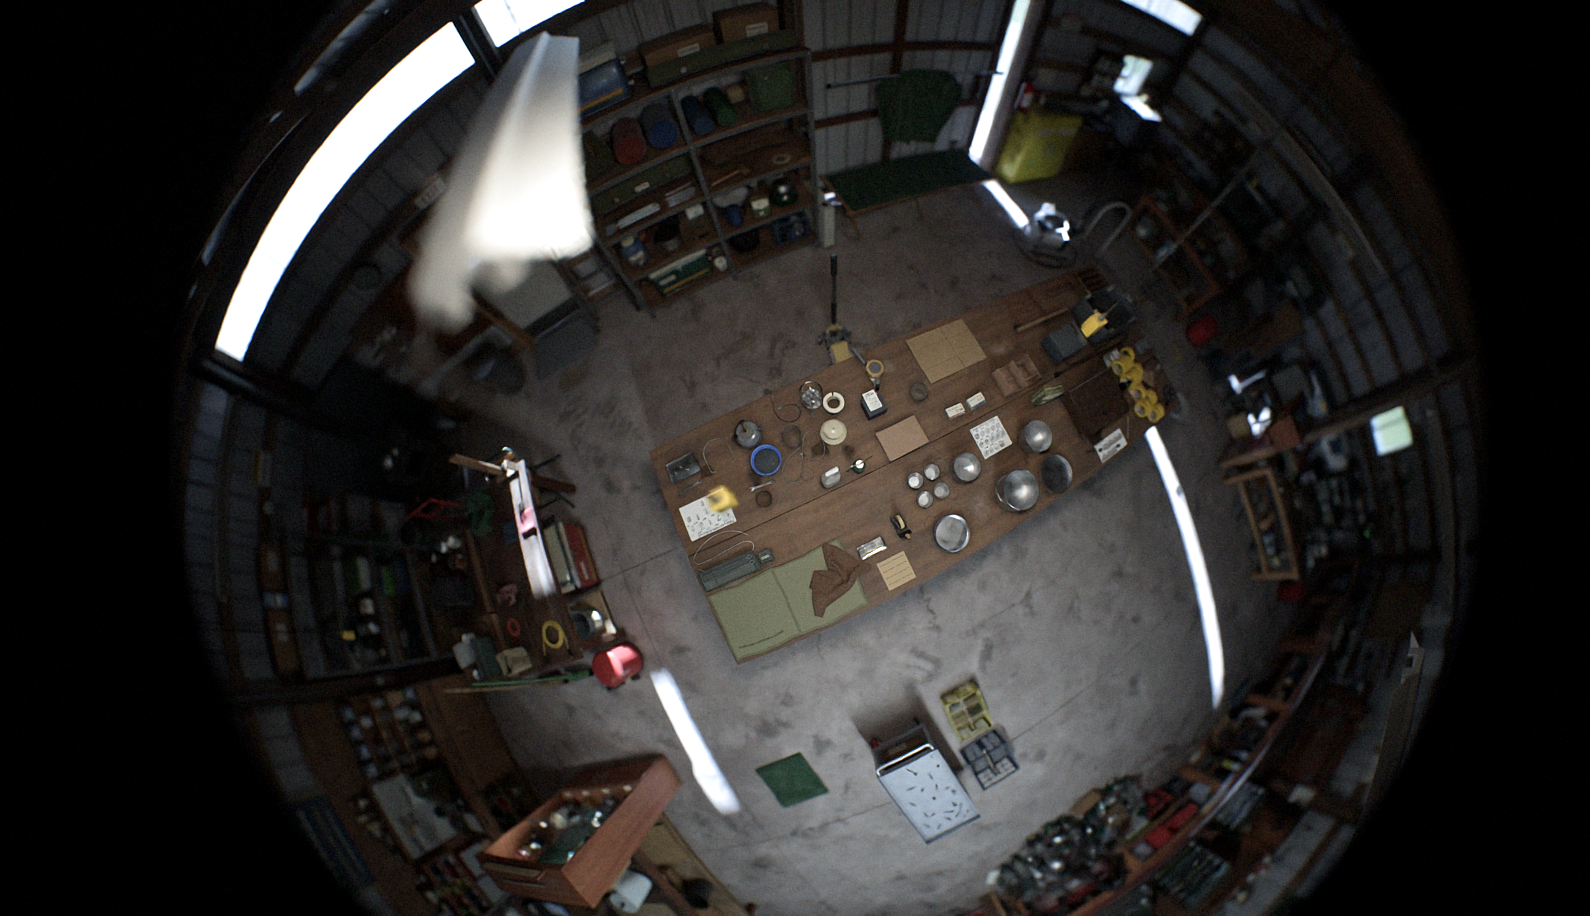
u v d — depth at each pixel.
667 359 3.403
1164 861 1.204
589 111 1.517
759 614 2.064
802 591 2.097
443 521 3.005
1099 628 2.742
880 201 3.345
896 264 3.635
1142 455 3.129
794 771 2.496
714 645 2.792
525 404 3.326
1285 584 2.521
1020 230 3.795
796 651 2.784
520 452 3.199
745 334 3.449
